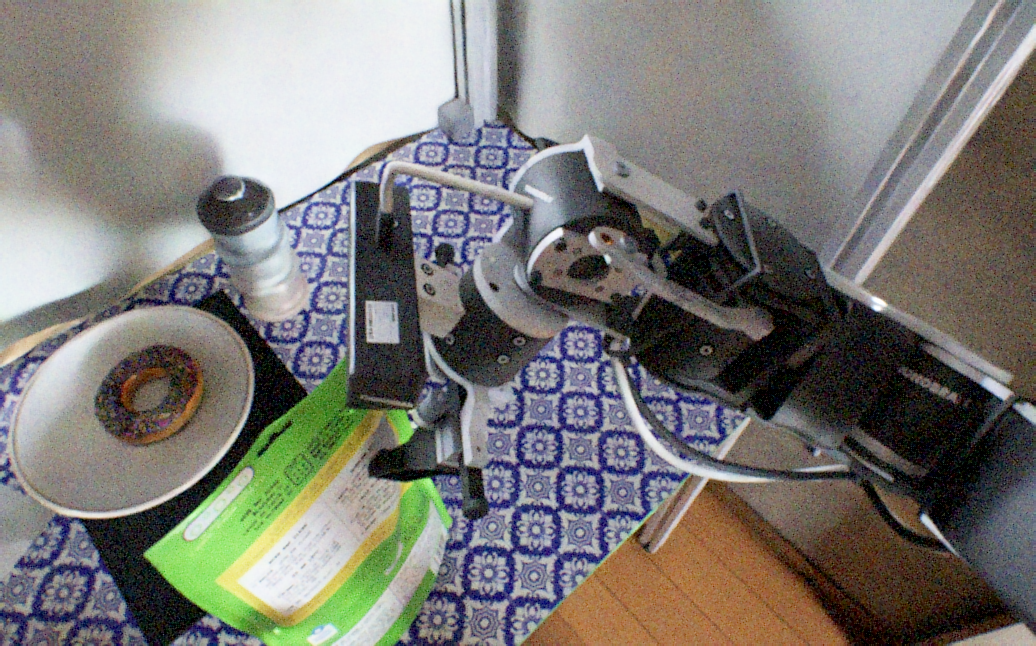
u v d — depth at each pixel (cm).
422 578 49.9
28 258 68.6
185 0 63.8
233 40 69.2
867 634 126.6
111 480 63.8
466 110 93.9
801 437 33.3
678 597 130.1
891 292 81.0
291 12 71.0
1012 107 60.3
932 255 74.2
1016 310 70.5
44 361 73.7
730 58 65.0
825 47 56.5
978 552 26.3
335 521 39.0
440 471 37.5
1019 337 71.9
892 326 31.2
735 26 62.6
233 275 73.8
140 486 63.0
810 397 32.2
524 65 88.2
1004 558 25.4
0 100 58.0
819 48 57.0
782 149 65.6
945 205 70.0
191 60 67.9
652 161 80.9
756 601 130.0
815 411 32.5
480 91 92.3
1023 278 68.1
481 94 92.8
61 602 59.8
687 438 70.2
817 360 31.3
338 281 80.9
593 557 63.1
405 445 36.8
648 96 74.7
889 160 51.0
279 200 86.5
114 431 64.7
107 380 67.5
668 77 71.5
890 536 106.6
